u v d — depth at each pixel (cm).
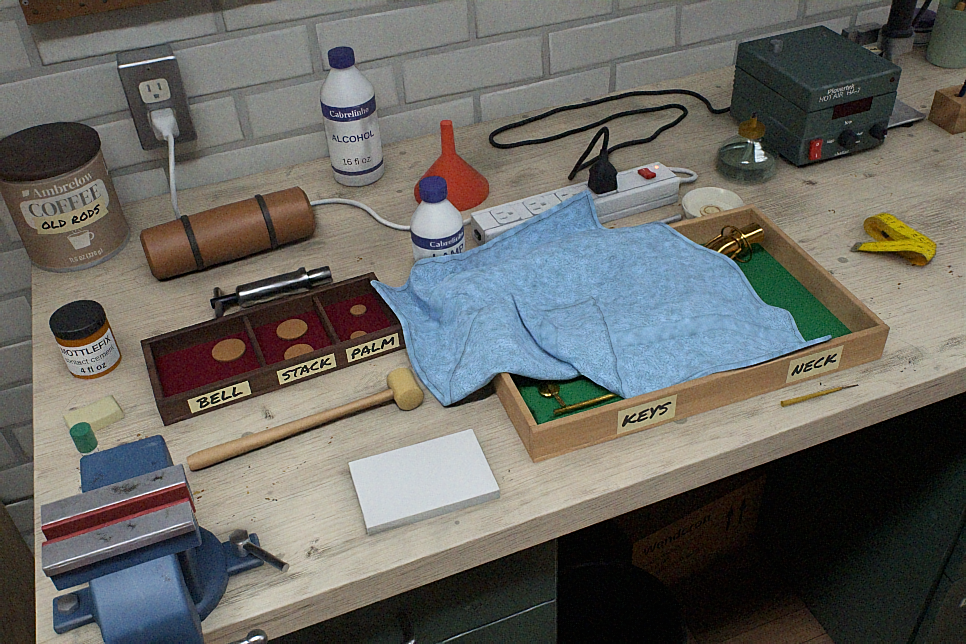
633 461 85.2
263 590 76.3
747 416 88.9
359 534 80.2
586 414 84.3
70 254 111.7
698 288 97.9
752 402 90.3
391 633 88.1
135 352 100.7
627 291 100.5
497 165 128.1
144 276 111.7
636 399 85.4
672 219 113.6
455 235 100.5
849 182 120.4
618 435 87.2
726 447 86.0
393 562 77.8
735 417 88.9
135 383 96.8
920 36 150.3
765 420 88.4
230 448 86.8
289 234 112.4
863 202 116.6
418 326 99.8
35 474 87.5
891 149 126.4
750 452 87.3
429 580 80.4
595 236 105.9
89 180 108.9
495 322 92.2
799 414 88.8
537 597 93.9
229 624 74.1
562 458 85.9
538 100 141.2
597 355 90.5
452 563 80.2
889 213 114.4
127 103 118.9
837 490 150.1
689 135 132.1
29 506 150.6
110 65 115.4
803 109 118.1
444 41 130.0
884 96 120.7
